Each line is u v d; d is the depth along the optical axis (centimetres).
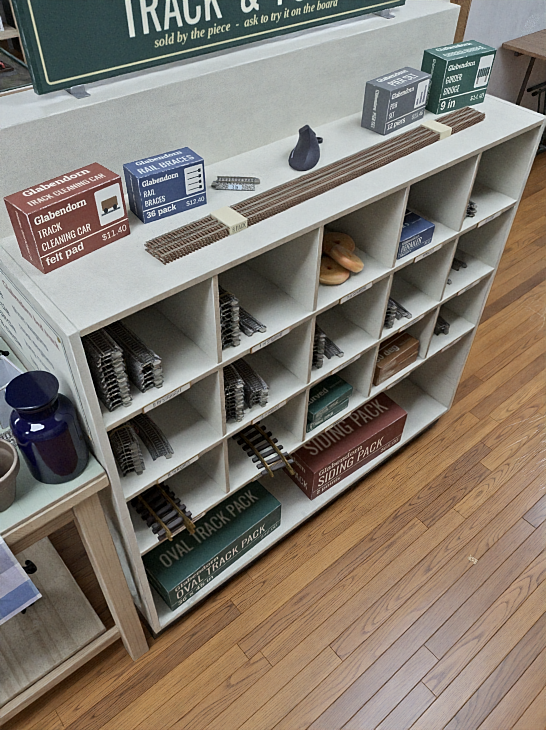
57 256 97.5
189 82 111.8
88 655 154.4
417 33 144.7
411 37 144.1
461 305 193.3
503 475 214.6
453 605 180.8
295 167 124.1
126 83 108.6
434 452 221.2
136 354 106.0
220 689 163.0
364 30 133.5
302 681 164.9
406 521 200.7
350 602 180.8
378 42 137.9
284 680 165.0
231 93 119.3
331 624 176.0
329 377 165.2
